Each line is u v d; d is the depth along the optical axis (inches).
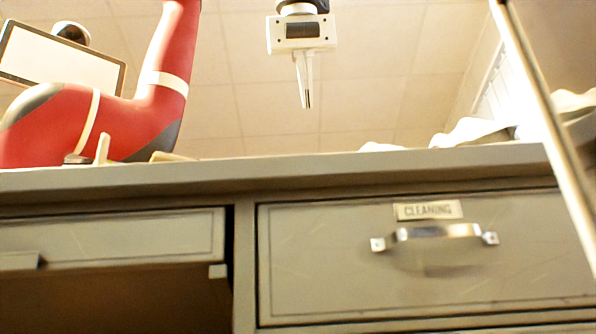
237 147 157.23
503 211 21.71
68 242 20.99
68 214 21.94
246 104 140.23
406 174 22.03
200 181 21.47
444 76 135.62
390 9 115.39
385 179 22.28
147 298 24.16
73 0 108.01
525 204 21.89
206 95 136.07
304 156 22.12
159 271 21.43
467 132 27.06
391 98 141.96
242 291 19.82
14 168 34.72
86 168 21.81
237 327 19.06
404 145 162.05
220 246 20.87
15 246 20.90
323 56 126.50
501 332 18.92
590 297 19.64
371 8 114.81
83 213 21.95
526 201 21.97
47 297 23.21
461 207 21.82
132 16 112.46
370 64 130.01
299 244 20.90
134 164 21.92
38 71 41.30
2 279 21.10
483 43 122.89
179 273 21.76
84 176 21.59
